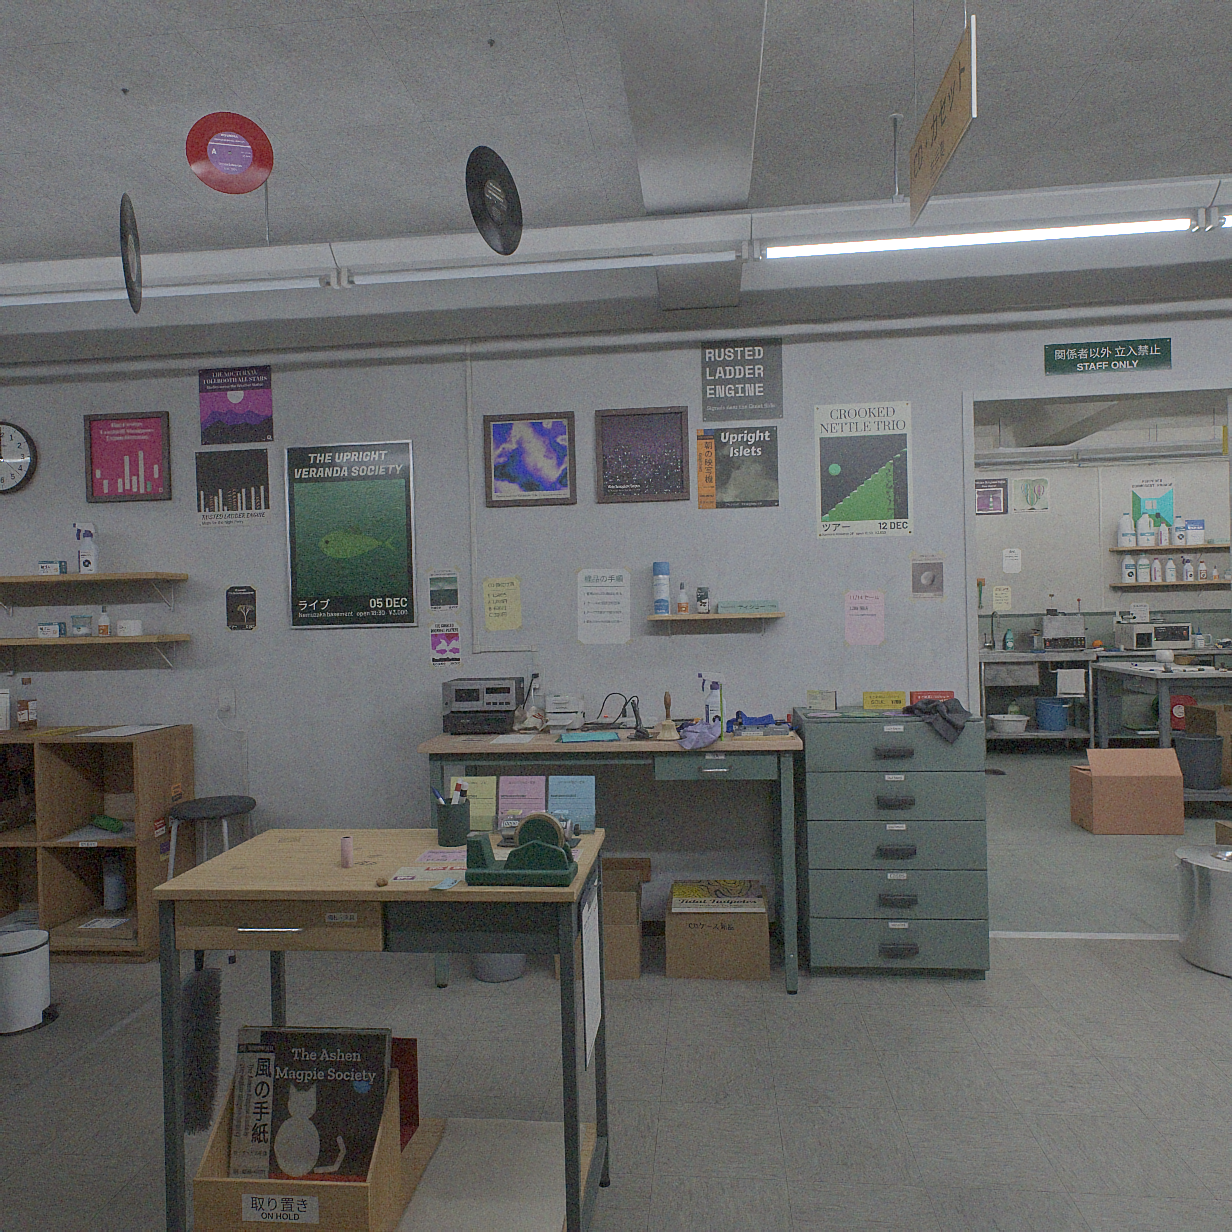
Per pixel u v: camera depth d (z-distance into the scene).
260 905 1.670
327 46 2.206
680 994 3.000
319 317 3.652
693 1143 2.172
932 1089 2.385
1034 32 2.226
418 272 2.725
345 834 2.046
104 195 2.951
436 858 1.821
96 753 3.713
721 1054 2.595
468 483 3.597
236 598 3.700
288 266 2.742
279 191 2.948
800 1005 2.897
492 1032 2.766
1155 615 7.278
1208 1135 2.161
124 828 3.578
